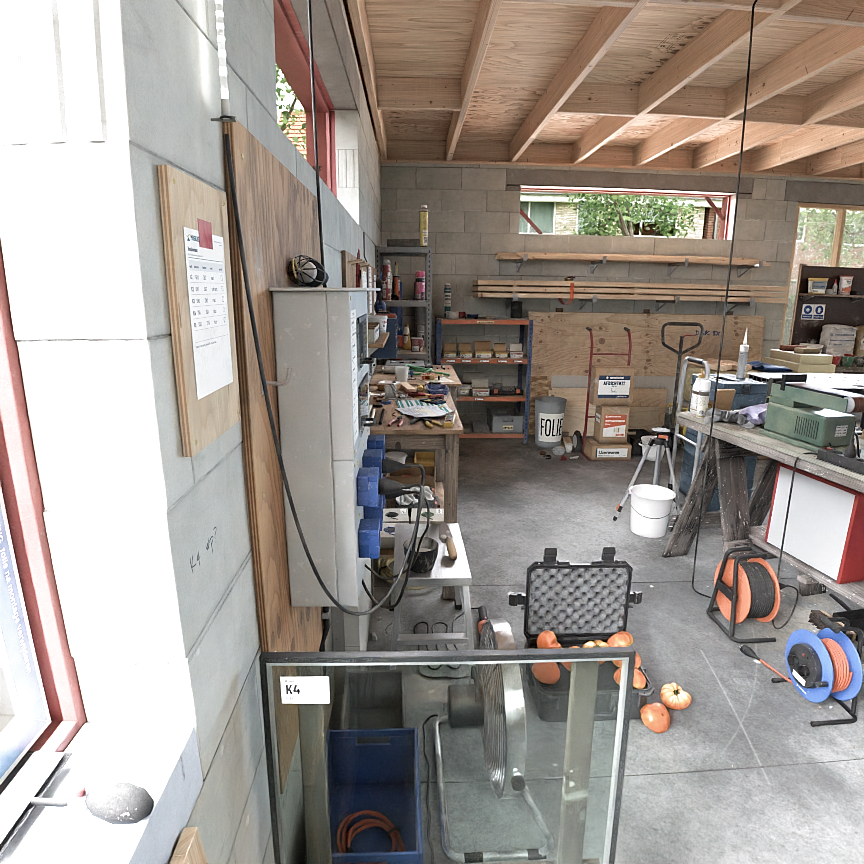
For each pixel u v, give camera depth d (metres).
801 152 4.701
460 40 3.120
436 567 2.097
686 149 5.419
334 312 1.084
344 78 2.504
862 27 2.515
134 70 0.554
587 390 5.075
